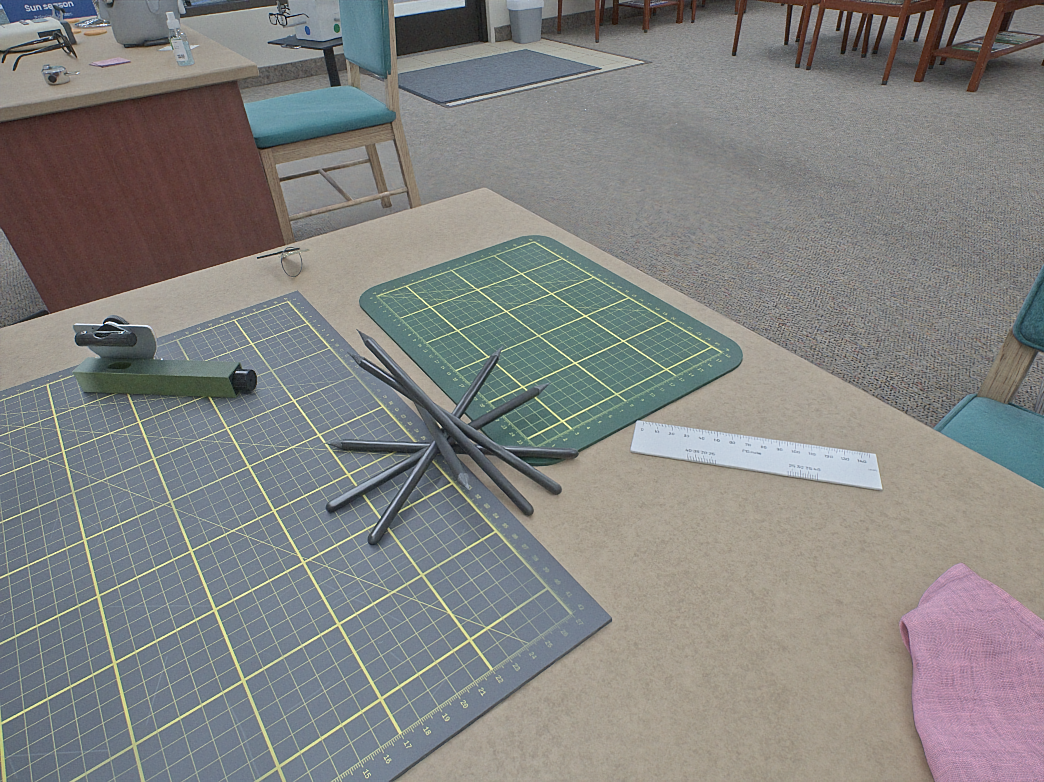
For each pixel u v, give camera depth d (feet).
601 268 2.103
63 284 4.976
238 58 5.090
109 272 5.113
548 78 14.156
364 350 1.811
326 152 6.965
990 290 6.567
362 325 1.914
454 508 1.326
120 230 5.015
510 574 1.195
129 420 1.598
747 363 1.683
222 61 5.027
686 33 17.416
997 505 1.282
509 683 1.033
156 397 1.667
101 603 1.186
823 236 7.675
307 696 1.031
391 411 1.580
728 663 1.053
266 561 1.243
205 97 4.906
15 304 7.266
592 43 16.950
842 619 1.105
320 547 1.263
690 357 1.699
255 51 14.579
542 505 1.336
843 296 6.604
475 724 0.996
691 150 10.210
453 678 1.044
